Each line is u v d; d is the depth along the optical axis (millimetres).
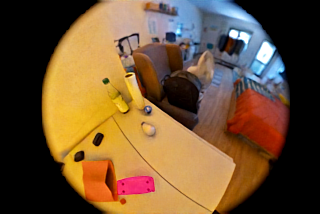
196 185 224
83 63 221
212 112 1331
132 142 358
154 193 209
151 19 1346
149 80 572
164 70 872
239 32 2164
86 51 205
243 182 525
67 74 184
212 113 1316
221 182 214
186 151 328
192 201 180
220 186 204
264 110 601
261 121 528
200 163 286
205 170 262
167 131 400
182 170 273
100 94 365
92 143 315
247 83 1005
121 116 463
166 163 296
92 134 369
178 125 457
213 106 1426
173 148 340
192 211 151
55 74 141
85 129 360
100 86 344
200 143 349
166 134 389
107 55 290
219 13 1912
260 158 658
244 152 794
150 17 1292
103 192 170
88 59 230
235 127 757
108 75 352
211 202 164
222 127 1119
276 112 558
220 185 206
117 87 437
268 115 548
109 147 331
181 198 193
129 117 459
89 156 281
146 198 193
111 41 263
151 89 654
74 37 136
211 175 244
